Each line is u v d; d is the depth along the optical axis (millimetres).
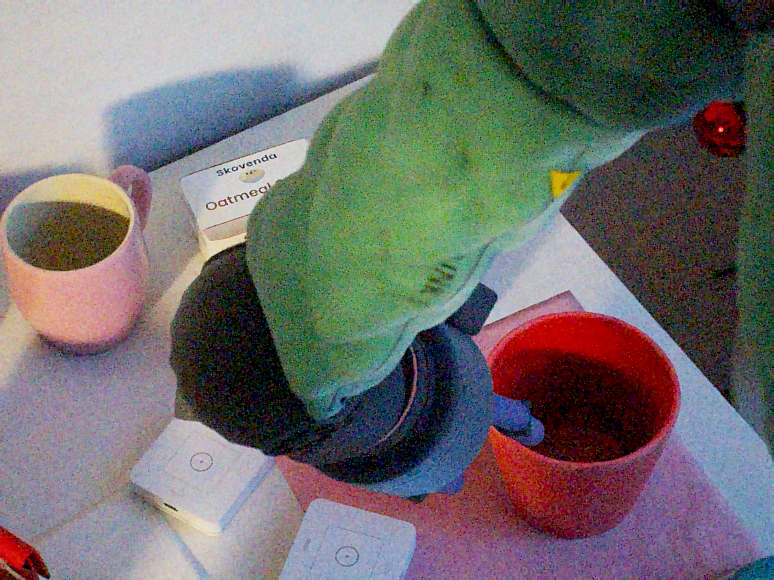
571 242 1262
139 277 1177
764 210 443
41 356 1212
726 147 1402
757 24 445
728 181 1763
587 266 1249
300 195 636
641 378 1106
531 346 1108
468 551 1118
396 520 1114
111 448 1168
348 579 1090
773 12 436
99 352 1209
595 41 500
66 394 1194
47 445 1170
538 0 505
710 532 1123
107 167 1314
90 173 1309
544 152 553
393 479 819
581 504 1076
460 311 835
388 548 1102
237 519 1135
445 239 596
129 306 1180
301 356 674
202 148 1353
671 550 1116
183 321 720
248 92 1339
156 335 1221
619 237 1728
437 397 816
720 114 1395
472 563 1113
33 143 1262
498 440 1061
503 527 1128
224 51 1299
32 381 1201
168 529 1131
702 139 1409
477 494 1142
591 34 500
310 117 1336
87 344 1192
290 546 1123
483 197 581
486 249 613
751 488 1141
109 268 1147
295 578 1092
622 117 519
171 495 1128
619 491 1071
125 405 1188
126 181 1197
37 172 1282
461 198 583
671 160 1688
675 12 472
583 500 1071
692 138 1682
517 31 518
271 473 1155
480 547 1120
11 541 1031
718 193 1768
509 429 901
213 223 1233
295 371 680
